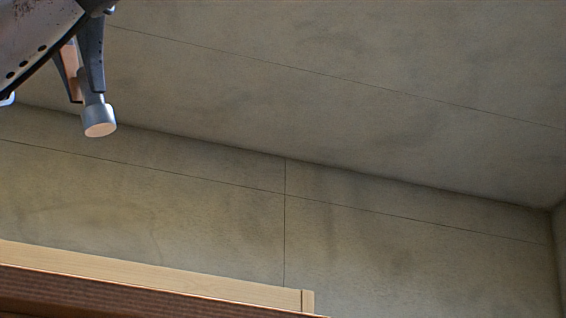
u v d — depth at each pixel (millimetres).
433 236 4262
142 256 3790
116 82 3804
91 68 1040
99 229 3784
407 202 4299
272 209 4067
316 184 4191
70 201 3798
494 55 3646
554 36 3557
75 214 3780
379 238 4169
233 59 3684
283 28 3542
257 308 1140
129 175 3928
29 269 1074
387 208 4251
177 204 3938
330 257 4052
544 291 4318
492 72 3726
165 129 4049
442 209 4342
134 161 3964
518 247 4380
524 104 3883
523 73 3728
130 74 3764
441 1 3419
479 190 4391
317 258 4031
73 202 3800
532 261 4370
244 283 3261
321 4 3439
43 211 3744
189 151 4066
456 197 4396
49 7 908
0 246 3054
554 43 3588
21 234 3676
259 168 4136
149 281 3158
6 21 912
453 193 4400
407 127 4016
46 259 3082
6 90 920
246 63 3702
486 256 4303
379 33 3557
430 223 4287
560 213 4450
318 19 3501
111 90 3845
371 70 3726
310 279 3977
